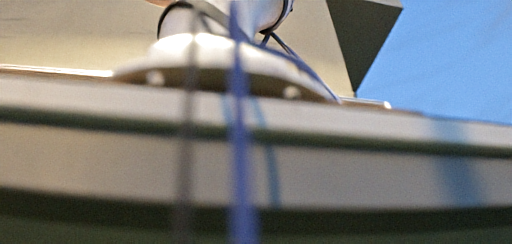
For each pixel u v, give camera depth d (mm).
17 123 173
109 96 184
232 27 149
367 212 193
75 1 1663
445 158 223
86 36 1539
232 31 147
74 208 171
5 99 168
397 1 2265
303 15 1936
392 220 206
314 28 1887
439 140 218
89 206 169
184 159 112
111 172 171
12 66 1127
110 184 167
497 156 236
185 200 104
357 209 189
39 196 160
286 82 220
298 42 1791
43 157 166
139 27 1635
